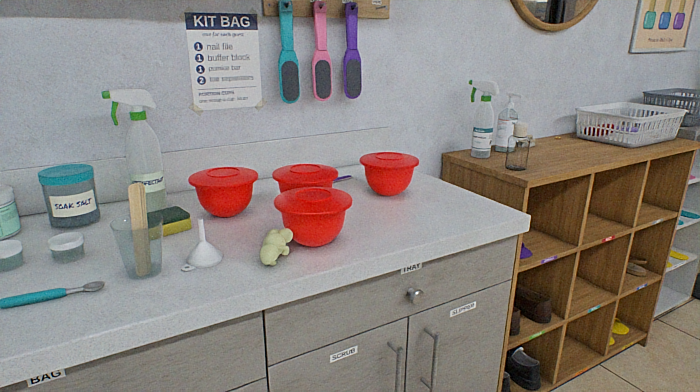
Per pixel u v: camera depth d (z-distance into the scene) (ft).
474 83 4.715
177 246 2.785
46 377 2.007
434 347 3.107
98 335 1.985
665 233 6.053
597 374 6.024
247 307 2.320
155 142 3.194
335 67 4.164
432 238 2.912
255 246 2.791
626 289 5.843
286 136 4.115
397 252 2.735
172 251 2.722
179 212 3.020
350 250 2.746
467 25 4.783
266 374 2.653
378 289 2.859
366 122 4.499
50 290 2.218
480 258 3.274
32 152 3.190
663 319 7.187
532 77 5.498
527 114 5.640
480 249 3.245
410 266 2.940
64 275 2.450
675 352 6.447
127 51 3.305
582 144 5.443
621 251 5.579
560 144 5.437
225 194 3.050
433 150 5.039
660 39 6.571
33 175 3.184
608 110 6.081
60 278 2.420
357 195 3.665
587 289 5.838
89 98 3.269
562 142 5.537
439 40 4.658
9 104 3.050
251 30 3.692
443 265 3.098
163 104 3.526
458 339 3.414
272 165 4.066
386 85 4.493
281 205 2.655
